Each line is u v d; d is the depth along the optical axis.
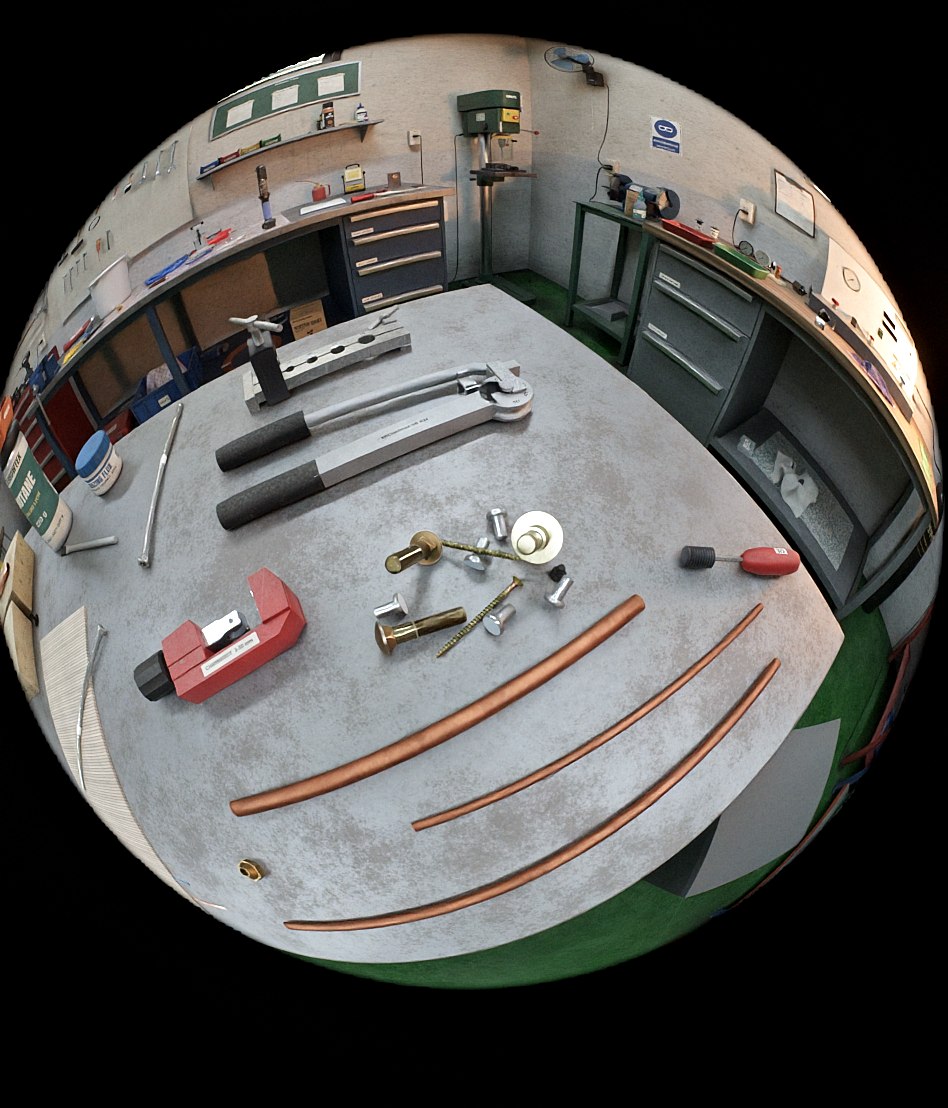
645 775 0.176
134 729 0.175
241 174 1.140
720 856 0.300
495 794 0.174
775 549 0.235
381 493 0.301
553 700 0.211
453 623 0.233
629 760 0.183
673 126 0.805
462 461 0.317
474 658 0.228
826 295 0.709
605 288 2.099
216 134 0.723
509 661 0.226
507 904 0.129
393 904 0.128
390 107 1.171
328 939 0.092
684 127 0.753
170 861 0.097
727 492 0.294
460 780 0.184
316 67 0.534
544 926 0.112
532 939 0.481
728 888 0.405
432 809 0.173
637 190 1.212
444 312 0.470
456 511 0.289
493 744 0.197
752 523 0.275
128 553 0.270
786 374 1.255
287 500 0.285
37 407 0.742
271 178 1.281
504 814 0.170
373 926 0.107
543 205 2.082
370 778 0.184
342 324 0.467
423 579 0.259
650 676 0.214
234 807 0.150
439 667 0.225
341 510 0.292
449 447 0.326
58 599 0.230
